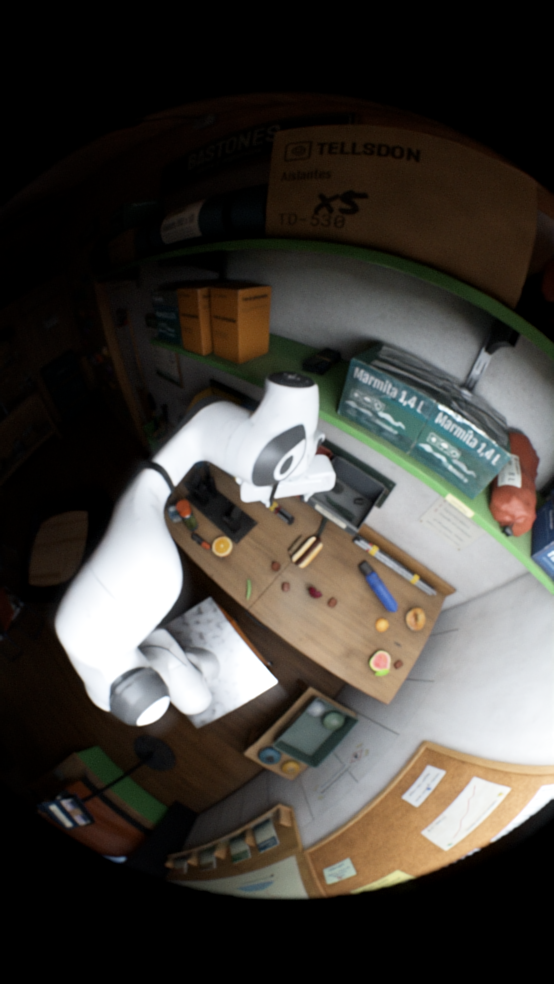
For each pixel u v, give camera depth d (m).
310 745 0.803
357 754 0.593
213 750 1.019
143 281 0.828
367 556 1.018
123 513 0.245
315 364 0.526
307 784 0.569
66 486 2.100
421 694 0.652
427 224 0.118
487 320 0.300
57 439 2.505
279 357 0.577
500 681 0.357
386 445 0.419
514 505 0.306
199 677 0.492
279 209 0.185
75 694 1.011
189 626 0.848
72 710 0.905
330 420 0.457
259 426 0.314
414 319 0.417
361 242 0.184
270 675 0.770
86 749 0.708
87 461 2.314
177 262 0.453
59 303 1.569
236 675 0.759
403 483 0.765
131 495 0.265
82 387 2.625
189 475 1.185
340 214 0.161
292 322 0.627
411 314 0.413
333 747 0.717
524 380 0.317
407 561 0.961
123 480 2.208
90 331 1.549
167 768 0.833
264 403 0.323
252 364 0.547
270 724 1.078
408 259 0.171
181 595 1.682
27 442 2.094
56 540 1.275
